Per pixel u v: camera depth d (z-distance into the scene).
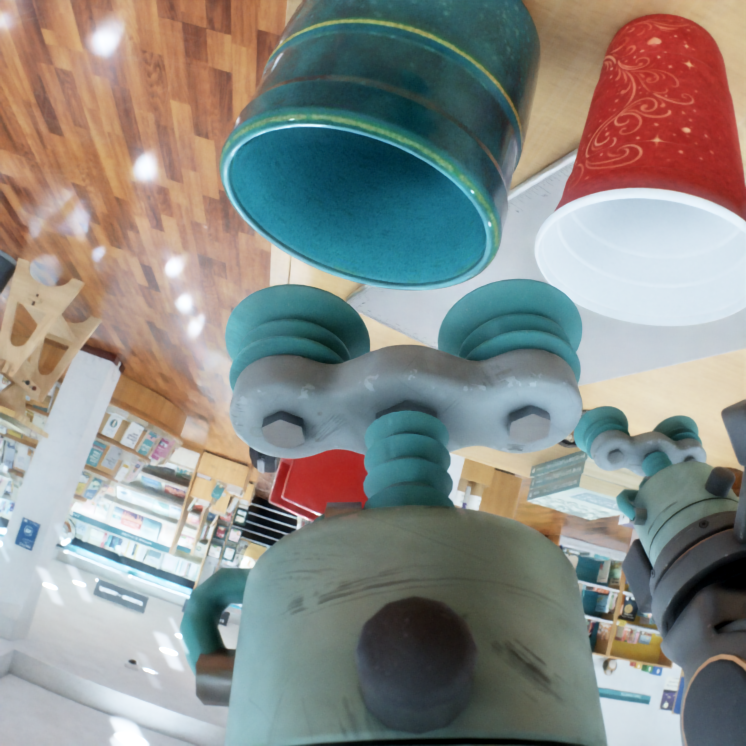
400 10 0.202
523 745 0.059
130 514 8.225
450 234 0.270
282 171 0.269
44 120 1.872
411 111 0.189
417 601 0.060
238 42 1.375
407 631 0.057
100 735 3.266
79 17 1.384
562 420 0.124
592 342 0.501
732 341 0.432
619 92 0.209
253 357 0.127
